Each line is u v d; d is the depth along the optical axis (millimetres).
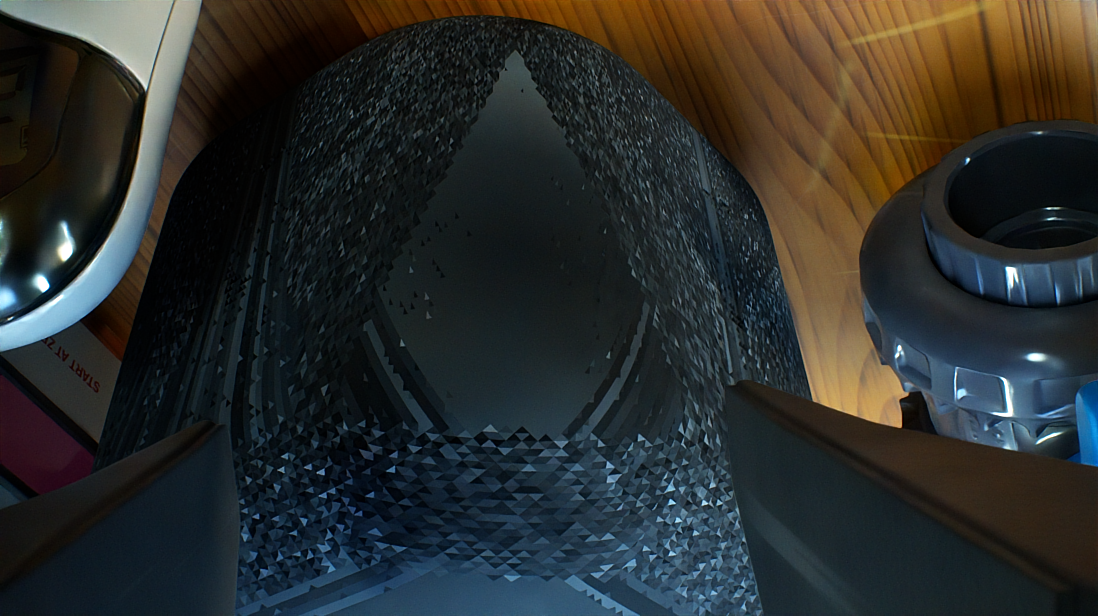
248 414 157
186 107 248
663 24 237
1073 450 230
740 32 239
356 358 153
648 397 154
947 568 73
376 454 145
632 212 181
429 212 170
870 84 249
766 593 116
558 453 146
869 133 258
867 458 89
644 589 152
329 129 196
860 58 244
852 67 246
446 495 143
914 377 234
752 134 258
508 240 166
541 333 154
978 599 69
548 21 236
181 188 221
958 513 74
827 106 253
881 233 246
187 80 243
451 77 195
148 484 99
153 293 199
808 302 296
